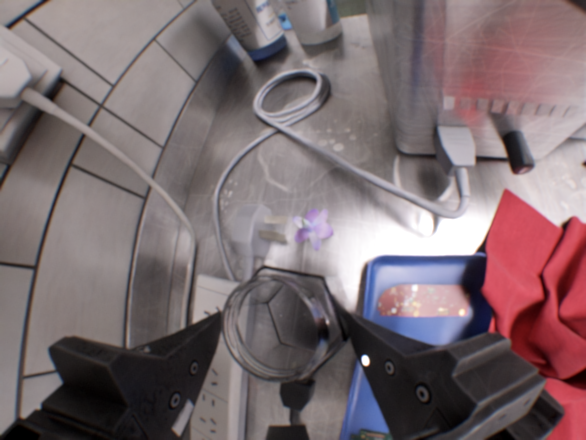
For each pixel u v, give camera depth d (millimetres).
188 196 263
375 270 154
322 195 193
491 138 113
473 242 131
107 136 150
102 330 137
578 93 52
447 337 116
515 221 117
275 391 149
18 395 59
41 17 66
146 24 155
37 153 89
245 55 357
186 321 204
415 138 143
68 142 113
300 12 223
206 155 276
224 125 284
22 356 69
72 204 122
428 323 126
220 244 203
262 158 233
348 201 182
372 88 212
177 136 237
